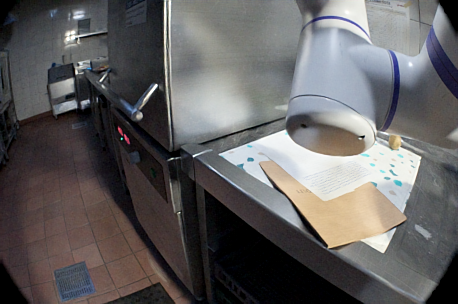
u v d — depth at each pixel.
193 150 0.535
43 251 1.050
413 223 0.308
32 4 2.459
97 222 1.417
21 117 3.197
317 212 0.342
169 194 0.602
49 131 2.920
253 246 0.835
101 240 1.277
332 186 0.429
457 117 0.131
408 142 0.594
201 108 0.562
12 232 1.082
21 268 0.839
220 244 0.681
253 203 0.386
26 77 3.026
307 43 0.231
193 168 0.527
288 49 0.684
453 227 0.260
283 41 0.657
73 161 2.155
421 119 0.175
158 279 1.074
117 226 1.413
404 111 0.182
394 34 0.618
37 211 1.380
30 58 2.947
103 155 2.302
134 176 0.970
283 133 0.673
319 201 0.379
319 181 0.446
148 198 0.870
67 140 2.627
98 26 3.693
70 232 1.276
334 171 0.479
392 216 0.330
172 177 0.578
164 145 0.564
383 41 0.669
